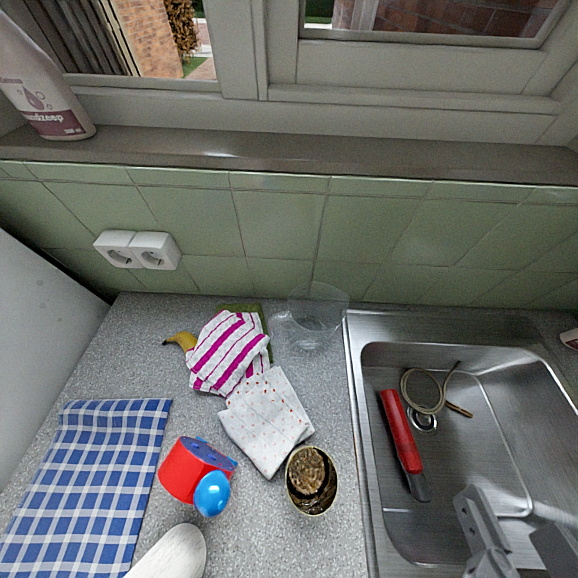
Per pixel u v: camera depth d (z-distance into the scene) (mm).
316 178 304
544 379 503
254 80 290
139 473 370
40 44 297
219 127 338
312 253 434
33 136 308
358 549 331
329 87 308
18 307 389
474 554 150
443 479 527
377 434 575
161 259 430
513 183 304
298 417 416
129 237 391
